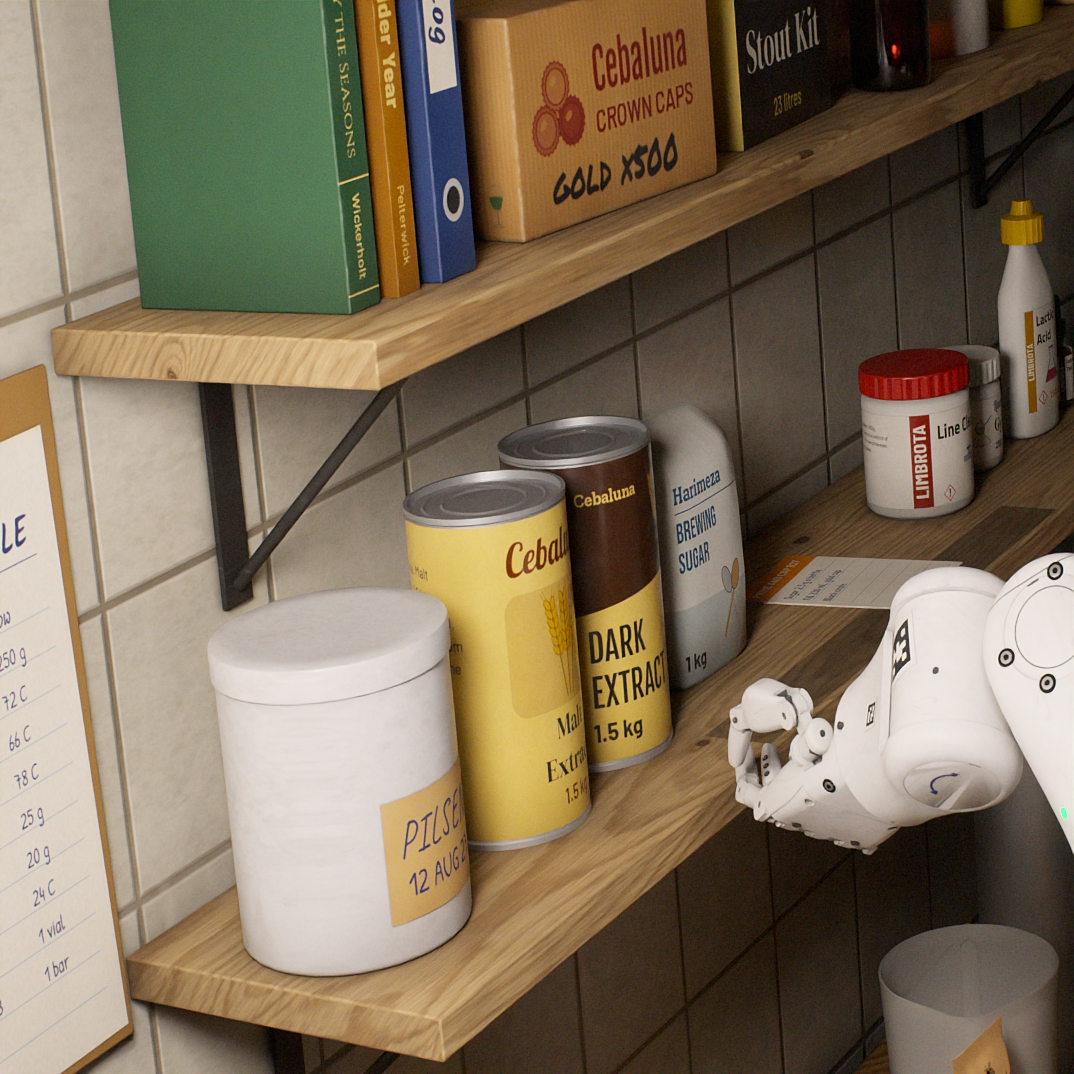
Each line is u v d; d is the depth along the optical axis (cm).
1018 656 146.5
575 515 174.4
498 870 164.6
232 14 145.2
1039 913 235.0
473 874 164.4
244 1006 153.9
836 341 235.0
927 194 249.8
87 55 152.5
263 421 167.6
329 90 143.1
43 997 150.6
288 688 149.0
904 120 192.5
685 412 193.9
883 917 247.8
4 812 147.7
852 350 237.7
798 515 226.9
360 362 139.9
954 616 150.7
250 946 155.5
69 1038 152.5
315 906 151.7
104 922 154.9
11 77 147.4
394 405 179.4
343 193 144.5
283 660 150.8
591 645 176.2
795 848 232.1
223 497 163.6
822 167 181.8
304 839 151.0
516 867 164.7
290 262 146.8
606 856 165.0
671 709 187.3
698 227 167.7
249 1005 153.7
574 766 169.1
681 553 188.4
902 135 192.3
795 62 189.9
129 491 157.1
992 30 227.0
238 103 146.3
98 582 155.1
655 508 179.3
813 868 235.2
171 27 147.5
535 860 165.4
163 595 160.1
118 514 156.4
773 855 228.6
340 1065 177.0
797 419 229.2
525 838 167.5
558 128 161.0
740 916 224.0
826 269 232.8
